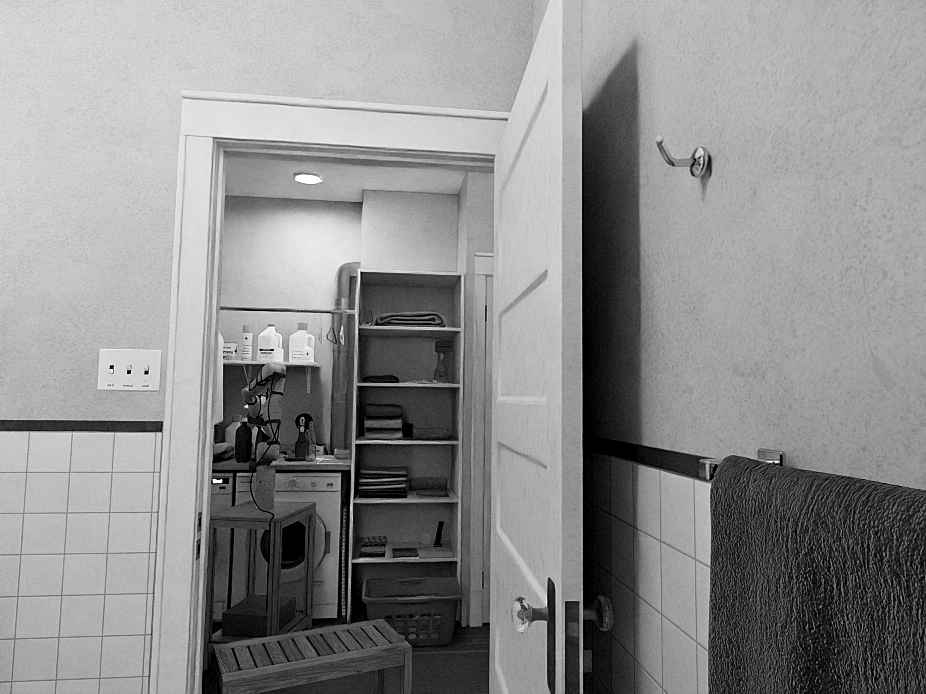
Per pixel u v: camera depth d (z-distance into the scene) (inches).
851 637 17.47
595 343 51.01
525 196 55.83
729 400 30.76
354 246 176.08
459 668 117.50
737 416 30.02
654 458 38.12
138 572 66.37
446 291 166.55
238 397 168.84
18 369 66.80
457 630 137.21
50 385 67.07
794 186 26.16
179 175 69.63
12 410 66.40
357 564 158.01
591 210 52.85
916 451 19.82
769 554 20.89
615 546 44.66
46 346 67.34
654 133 40.40
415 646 128.05
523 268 53.69
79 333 67.86
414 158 75.62
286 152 73.73
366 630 88.42
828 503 18.32
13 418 66.35
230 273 171.22
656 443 38.99
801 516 19.29
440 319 152.67
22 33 69.66
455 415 155.76
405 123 73.55
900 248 20.63
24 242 67.91
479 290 146.34
